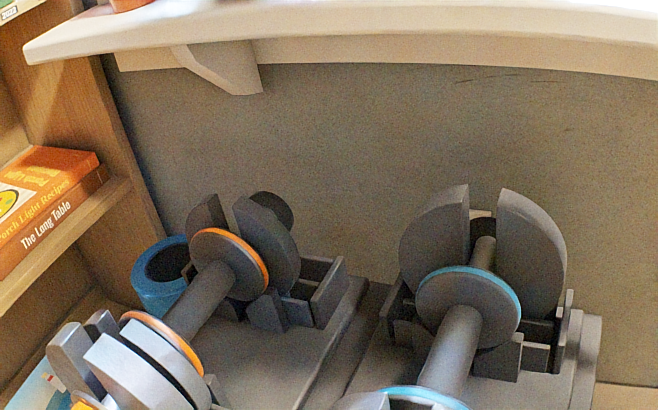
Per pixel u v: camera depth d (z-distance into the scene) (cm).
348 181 68.8
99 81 72.3
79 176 76.3
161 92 73.4
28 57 58.1
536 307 46.6
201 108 72.0
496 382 46.4
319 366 52.1
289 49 58.8
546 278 44.3
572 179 55.1
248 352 54.9
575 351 47.1
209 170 78.6
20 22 71.5
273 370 52.4
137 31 48.5
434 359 38.5
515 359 44.0
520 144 55.6
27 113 84.4
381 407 30.6
